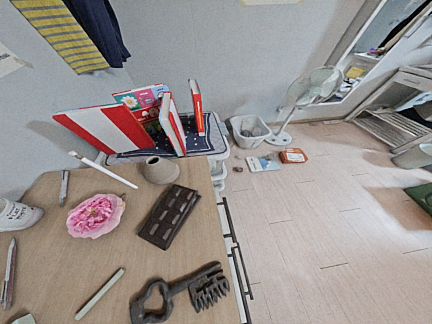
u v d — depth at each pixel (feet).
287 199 3.545
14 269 0.742
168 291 0.665
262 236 2.971
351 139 5.157
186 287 0.677
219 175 2.281
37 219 0.907
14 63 1.158
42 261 0.772
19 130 1.116
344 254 2.749
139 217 0.933
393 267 2.609
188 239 0.843
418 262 2.659
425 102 5.960
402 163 4.151
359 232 3.018
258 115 5.171
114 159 1.534
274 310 2.242
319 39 3.221
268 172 4.131
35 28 1.369
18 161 1.077
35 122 1.236
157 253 0.795
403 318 2.180
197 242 0.832
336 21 2.964
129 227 0.891
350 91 4.325
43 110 1.319
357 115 6.031
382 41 3.135
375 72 4.245
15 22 1.221
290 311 2.234
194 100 1.320
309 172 4.126
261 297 2.343
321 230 3.047
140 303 0.636
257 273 2.556
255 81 3.928
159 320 0.602
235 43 3.051
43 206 0.987
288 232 3.022
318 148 4.832
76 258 0.781
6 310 0.646
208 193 1.053
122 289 0.694
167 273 0.735
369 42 3.113
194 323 0.618
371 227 3.086
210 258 0.779
